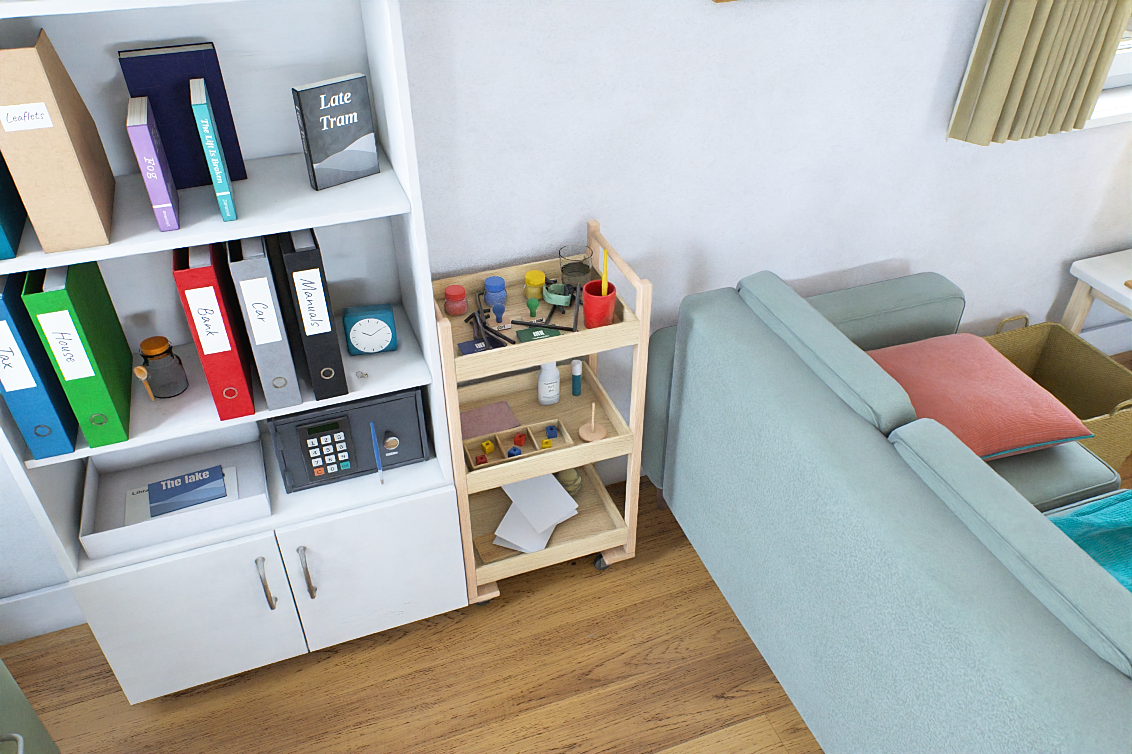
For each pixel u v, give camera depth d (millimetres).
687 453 2060
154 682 1909
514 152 1873
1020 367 2767
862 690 1543
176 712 1989
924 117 2206
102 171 1474
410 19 1647
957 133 2178
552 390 2130
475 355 1712
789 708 1988
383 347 1784
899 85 2123
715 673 2060
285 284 1830
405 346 1818
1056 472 1977
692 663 2081
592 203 2013
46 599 2101
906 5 2003
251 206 1497
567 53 1789
